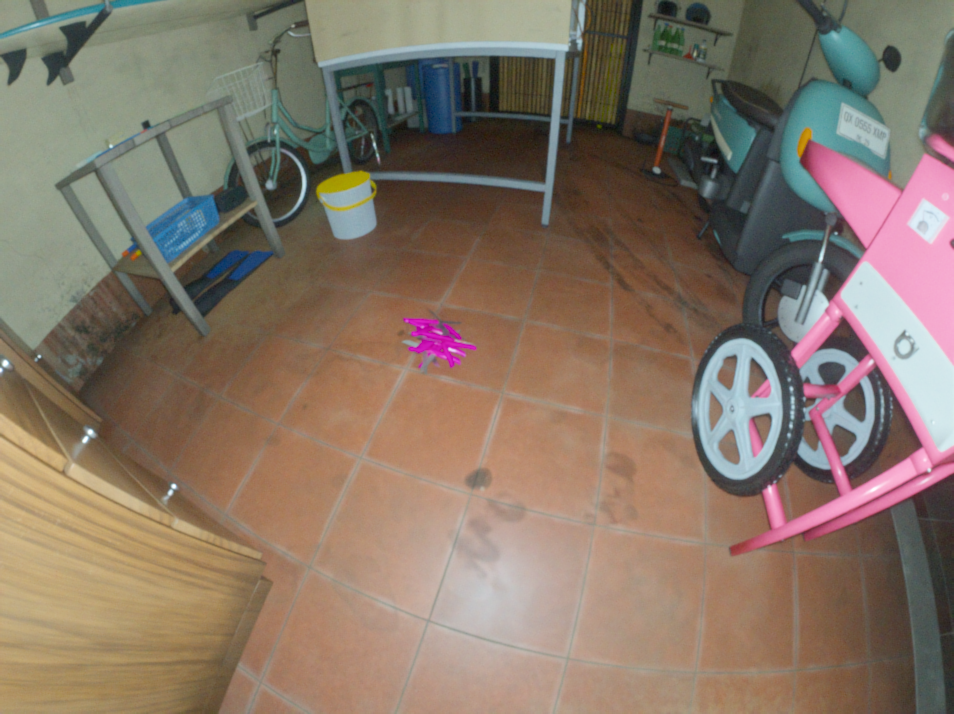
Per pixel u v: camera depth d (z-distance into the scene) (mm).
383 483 773
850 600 457
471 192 1804
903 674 275
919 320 231
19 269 594
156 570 319
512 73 2813
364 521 711
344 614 574
